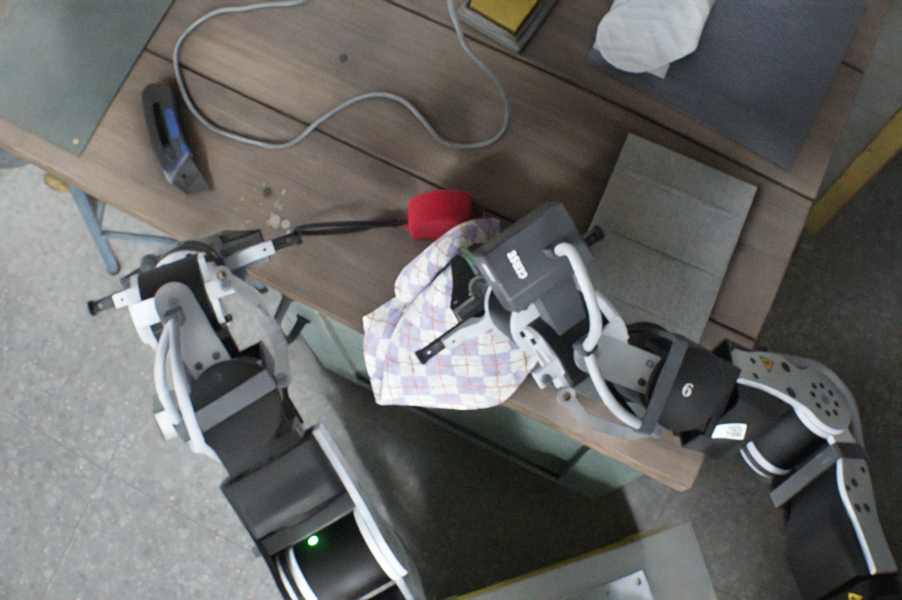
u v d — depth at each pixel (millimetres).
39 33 1204
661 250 1128
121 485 1984
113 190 1165
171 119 1166
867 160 1707
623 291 1121
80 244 2086
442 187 1165
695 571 1488
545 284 777
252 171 1168
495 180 1165
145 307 769
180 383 723
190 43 1202
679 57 1187
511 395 1114
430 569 1950
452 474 1988
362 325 1131
